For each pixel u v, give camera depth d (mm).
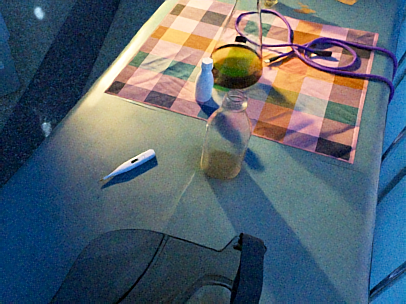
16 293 544
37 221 617
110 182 670
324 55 908
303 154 719
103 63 2119
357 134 752
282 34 973
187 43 945
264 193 660
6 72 1844
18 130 1778
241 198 653
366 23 1003
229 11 1043
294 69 883
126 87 837
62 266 569
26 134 1763
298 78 862
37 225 613
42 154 710
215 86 843
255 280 446
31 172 682
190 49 930
